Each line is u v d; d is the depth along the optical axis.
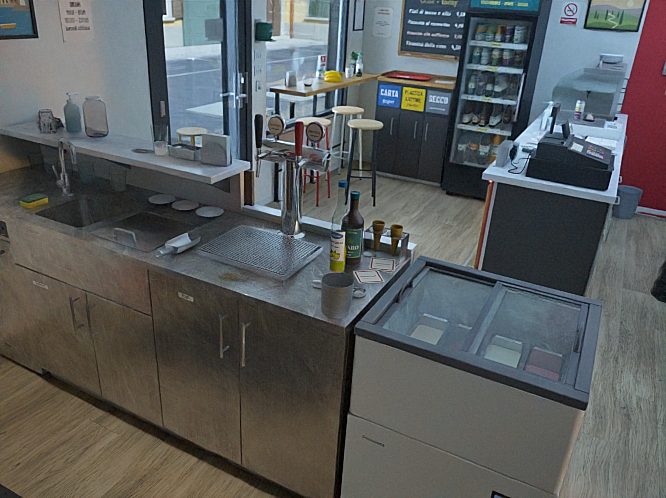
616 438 2.522
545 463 1.484
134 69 3.355
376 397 1.686
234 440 2.086
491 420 1.518
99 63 3.122
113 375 2.325
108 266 2.078
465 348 1.560
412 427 1.660
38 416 2.463
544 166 2.985
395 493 1.791
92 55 3.069
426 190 5.667
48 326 2.435
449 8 5.511
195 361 2.030
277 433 1.954
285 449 1.964
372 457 1.783
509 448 1.522
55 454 2.271
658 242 4.705
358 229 1.937
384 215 4.957
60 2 2.820
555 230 3.037
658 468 2.367
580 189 2.905
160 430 2.425
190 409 2.150
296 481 1.997
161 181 2.564
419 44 5.774
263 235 2.185
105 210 2.452
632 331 3.374
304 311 1.690
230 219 2.333
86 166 2.779
